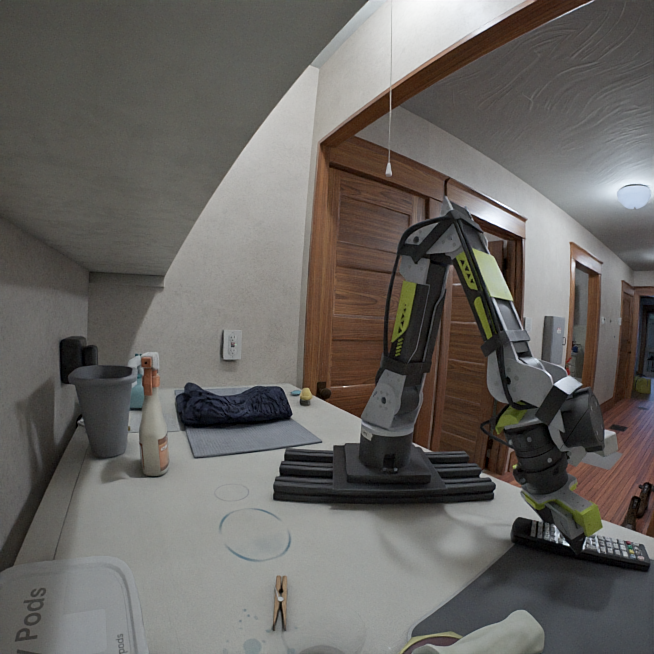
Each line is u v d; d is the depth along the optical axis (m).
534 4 0.515
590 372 3.804
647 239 3.319
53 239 0.464
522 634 0.195
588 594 0.265
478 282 0.392
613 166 1.909
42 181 0.227
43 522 0.319
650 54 0.884
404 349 0.511
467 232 0.446
